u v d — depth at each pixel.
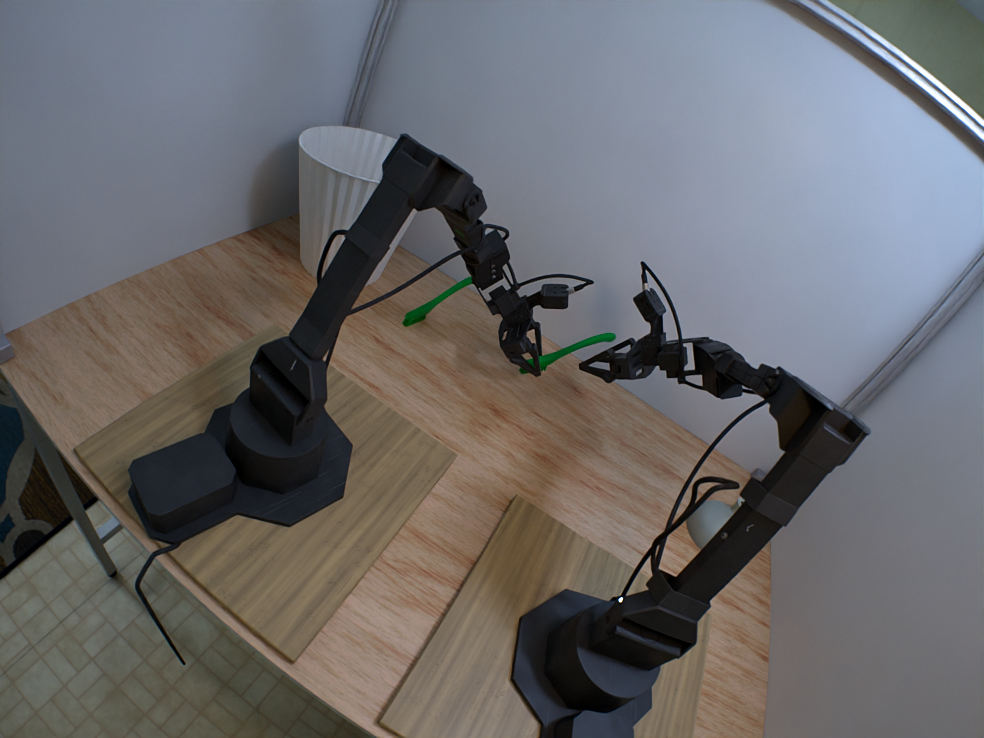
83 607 0.944
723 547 0.411
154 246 0.748
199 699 0.937
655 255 0.920
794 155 0.721
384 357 0.855
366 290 0.977
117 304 0.677
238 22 0.614
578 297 1.033
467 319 1.043
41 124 0.436
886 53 0.550
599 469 0.862
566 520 0.746
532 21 0.791
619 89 0.796
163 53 0.538
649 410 1.068
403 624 0.529
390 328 0.919
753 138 0.739
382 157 0.979
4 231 0.463
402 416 0.754
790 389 0.382
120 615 0.984
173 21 0.516
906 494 0.599
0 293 0.499
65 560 0.998
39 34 0.363
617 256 0.954
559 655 0.510
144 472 0.457
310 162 0.757
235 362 0.689
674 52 0.724
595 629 0.502
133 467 0.454
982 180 0.577
